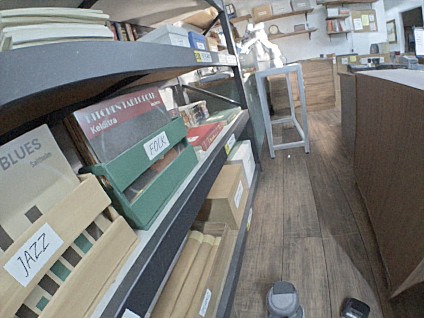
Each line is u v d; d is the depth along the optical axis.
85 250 0.254
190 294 0.626
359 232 0.840
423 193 0.357
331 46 2.967
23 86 0.126
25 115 0.318
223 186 0.960
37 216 0.186
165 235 0.377
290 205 1.189
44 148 0.216
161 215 0.442
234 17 2.869
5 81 0.101
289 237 0.962
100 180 0.373
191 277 0.688
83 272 0.221
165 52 0.434
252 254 0.925
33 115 0.372
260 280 0.777
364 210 0.953
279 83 2.883
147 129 0.481
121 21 0.786
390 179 0.579
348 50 2.914
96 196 0.281
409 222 0.422
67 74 0.188
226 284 0.706
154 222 0.421
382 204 0.654
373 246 0.736
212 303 0.597
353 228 0.875
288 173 1.536
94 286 0.232
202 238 0.851
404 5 2.563
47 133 0.223
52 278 0.177
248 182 1.304
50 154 0.227
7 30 0.098
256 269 0.837
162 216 0.437
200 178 0.573
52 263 0.174
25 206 0.170
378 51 2.480
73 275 0.201
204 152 0.707
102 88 0.592
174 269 0.672
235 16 2.867
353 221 0.915
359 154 0.995
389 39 3.750
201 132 0.918
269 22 3.002
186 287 0.646
